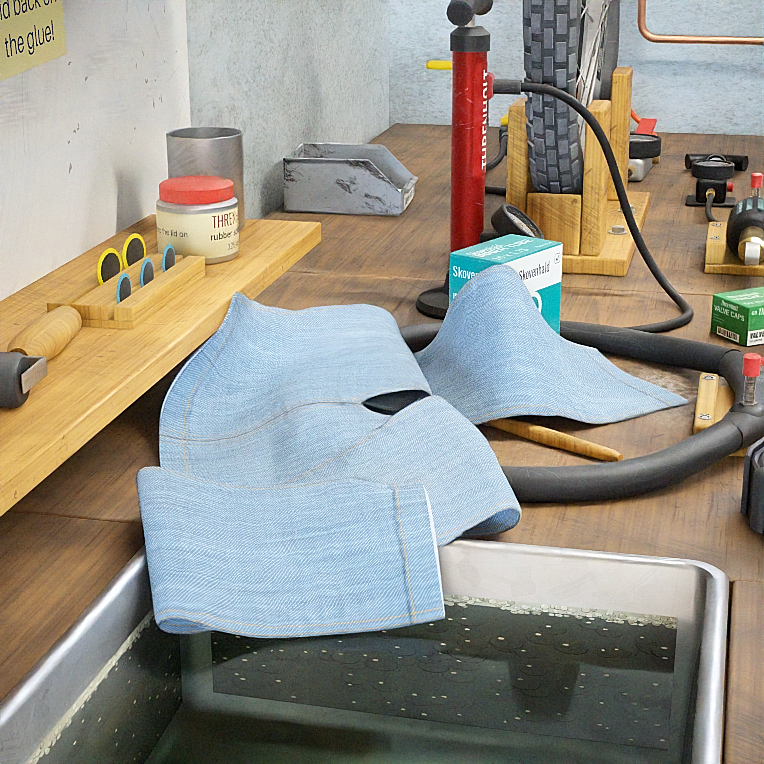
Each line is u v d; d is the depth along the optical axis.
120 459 1.087
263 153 1.849
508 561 0.918
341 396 1.125
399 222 1.793
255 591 0.903
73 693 0.813
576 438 1.094
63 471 1.066
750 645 0.828
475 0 1.328
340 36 2.156
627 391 1.211
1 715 0.740
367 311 1.271
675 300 1.448
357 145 1.906
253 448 1.085
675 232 1.741
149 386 1.020
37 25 1.187
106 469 1.069
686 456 1.025
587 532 0.967
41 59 1.198
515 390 1.122
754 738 0.740
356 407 1.108
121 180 1.374
